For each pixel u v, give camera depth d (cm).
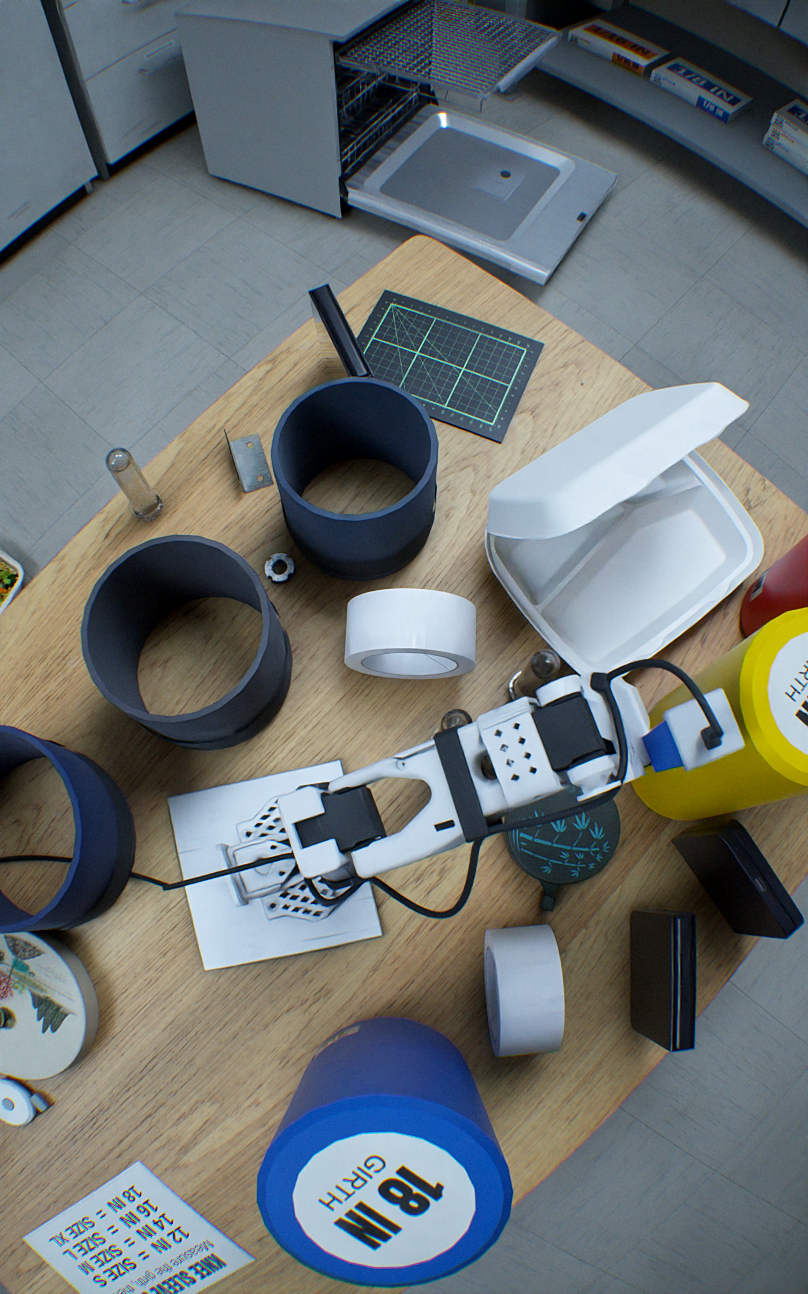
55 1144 63.7
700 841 64.8
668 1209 125.1
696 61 181.3
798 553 64.8
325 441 76.8
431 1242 38.4
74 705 75.5
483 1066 66.8
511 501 66.6
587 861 69.1
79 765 65.1
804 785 46.2
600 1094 65.8
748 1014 136.4
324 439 76.4
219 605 78.0
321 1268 37.8
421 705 75.5
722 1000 137.4
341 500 80.8
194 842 71.4
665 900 70.6
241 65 142.2
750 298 178.3
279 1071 66.7
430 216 169.4
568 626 77.3
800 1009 136.1
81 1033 63.9
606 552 77.8
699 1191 125.9
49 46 128.7
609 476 60.9
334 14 126.9
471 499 80.8
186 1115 65.3
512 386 83.9
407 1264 37.9
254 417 83.3
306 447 75.2
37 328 176.3
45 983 65.0
